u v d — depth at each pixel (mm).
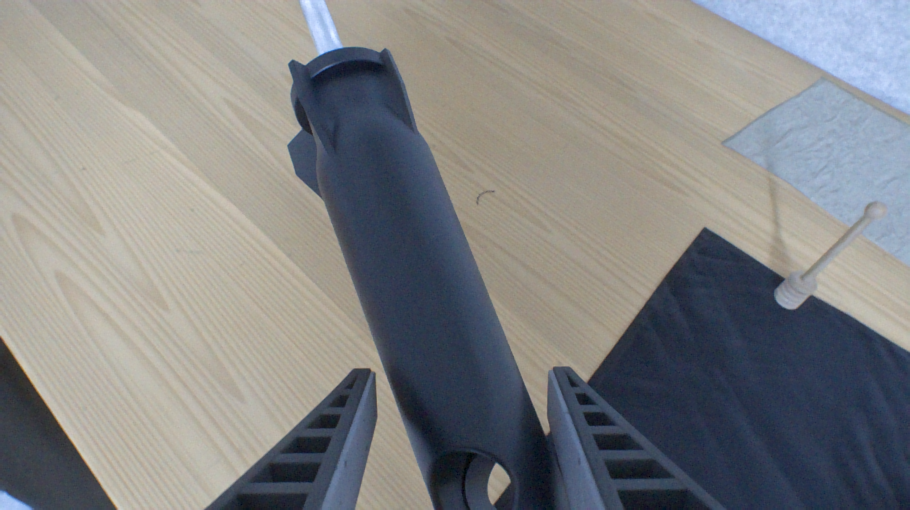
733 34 700
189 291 407
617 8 705
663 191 522
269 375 377
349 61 155
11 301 387
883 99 663
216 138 499
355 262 136
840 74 680
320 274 428
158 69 543
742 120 599
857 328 453
